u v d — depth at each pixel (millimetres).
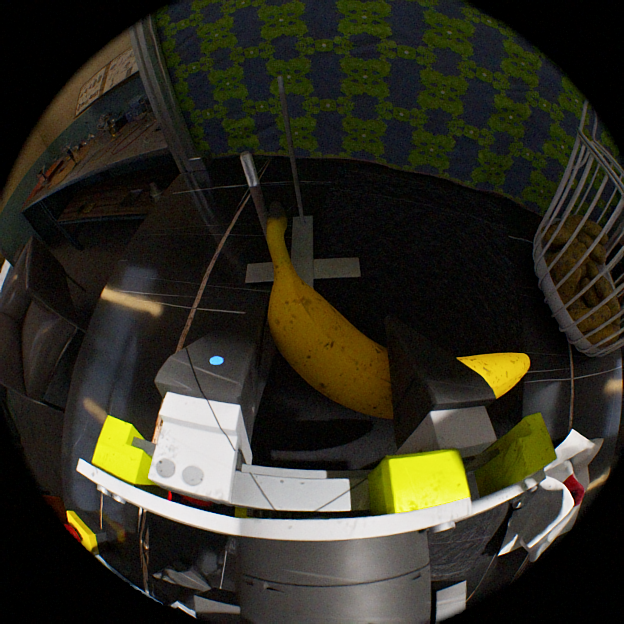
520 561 121
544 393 252
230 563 184
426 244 361
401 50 232
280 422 268
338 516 54
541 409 243
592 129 145
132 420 272
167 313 341
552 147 256
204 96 363
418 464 52
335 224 385
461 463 52
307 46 256
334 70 298
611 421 188
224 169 487
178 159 468
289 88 339
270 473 68
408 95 304
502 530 172
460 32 156
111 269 1475
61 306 843
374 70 286
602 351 203
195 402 65
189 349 79
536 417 67
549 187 329
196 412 62
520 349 281
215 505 226
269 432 264
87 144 1090
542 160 295
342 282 340
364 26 207
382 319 315
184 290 356
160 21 147
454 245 359
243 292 348
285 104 214
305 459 249
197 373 69
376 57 261
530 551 107
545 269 281
